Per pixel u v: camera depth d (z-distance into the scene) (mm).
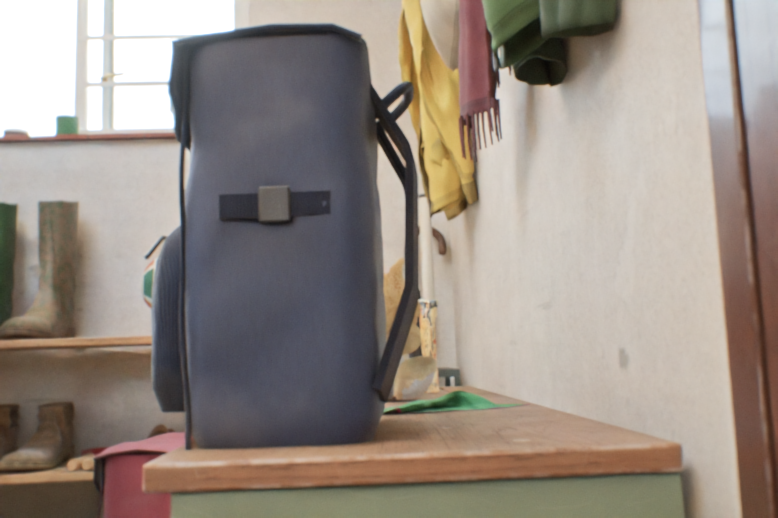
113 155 2323
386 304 1384
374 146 853
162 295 785
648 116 754
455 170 1840
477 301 1844
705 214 638
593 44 915
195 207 756
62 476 1889
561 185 1073
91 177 2313
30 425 2220
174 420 2238
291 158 754
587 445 664
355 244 746
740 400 586
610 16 808
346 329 734
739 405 588
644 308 777
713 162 619
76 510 2197
